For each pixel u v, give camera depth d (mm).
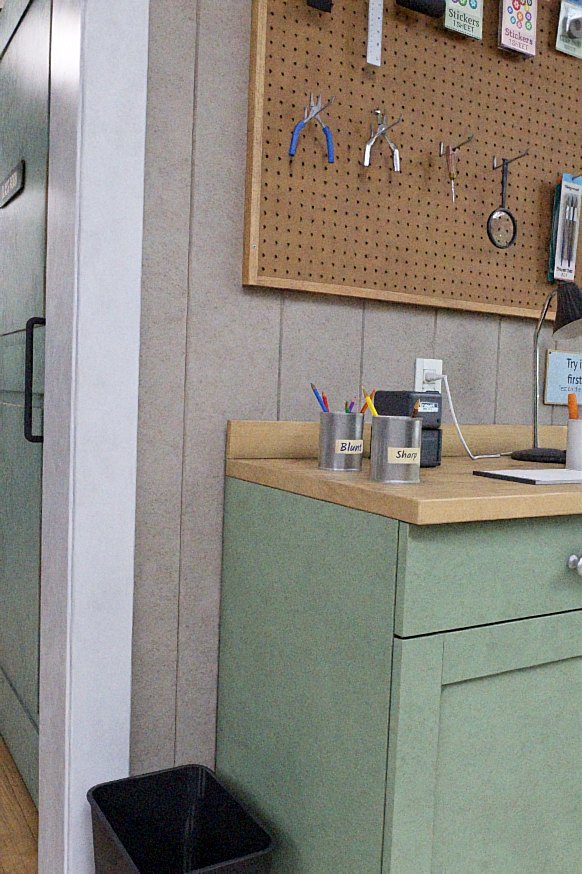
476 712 1082
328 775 1138
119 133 1284
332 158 1436
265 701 1303
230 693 1417
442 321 1690
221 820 1307
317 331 1531
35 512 1857
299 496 1208
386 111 1544
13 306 2083
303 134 1453
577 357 1907
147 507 1380
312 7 1442
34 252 1868
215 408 1432
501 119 1700
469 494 1033
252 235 1411
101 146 1271
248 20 1406
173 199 1361
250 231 1409
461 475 1282
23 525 1974
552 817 1183
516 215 1743
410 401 1361
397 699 1002
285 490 1247
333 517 1127
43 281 1790
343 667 1105
